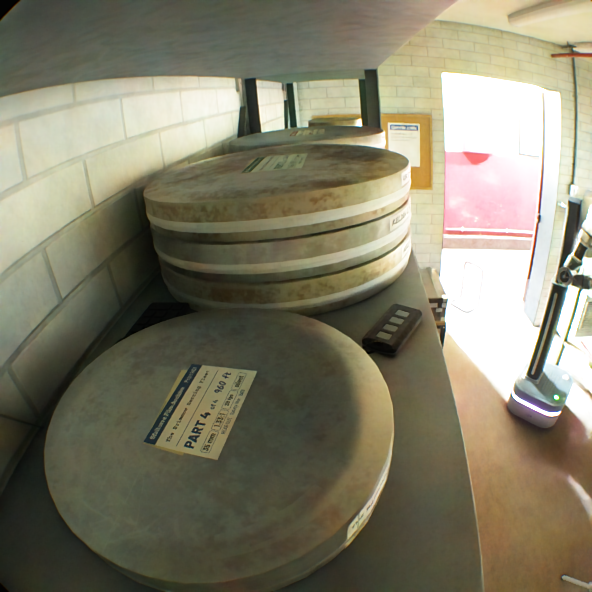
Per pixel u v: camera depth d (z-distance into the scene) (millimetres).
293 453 225
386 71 2044
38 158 310
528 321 2943
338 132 843
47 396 336
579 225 1465
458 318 3102
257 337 334
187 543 167
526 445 1882
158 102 568
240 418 253
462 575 170
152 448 230
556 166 2200
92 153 411
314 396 267
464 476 239
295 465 216
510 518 1493
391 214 440
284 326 343
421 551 193
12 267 290
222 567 156
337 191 379
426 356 362
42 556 175
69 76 275
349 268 434
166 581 147
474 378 2464
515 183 3788
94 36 177
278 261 402
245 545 168
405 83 2070
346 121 1185
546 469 1692
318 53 546
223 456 225
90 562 183
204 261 417
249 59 539
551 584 1056
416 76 2032
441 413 297
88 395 277
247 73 820
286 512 186
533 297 2866
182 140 683
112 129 447
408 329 385
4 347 276
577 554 1140
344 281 433
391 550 198
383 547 201
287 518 182
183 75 600
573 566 1088
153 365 309
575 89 1789
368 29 328
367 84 998
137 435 240
